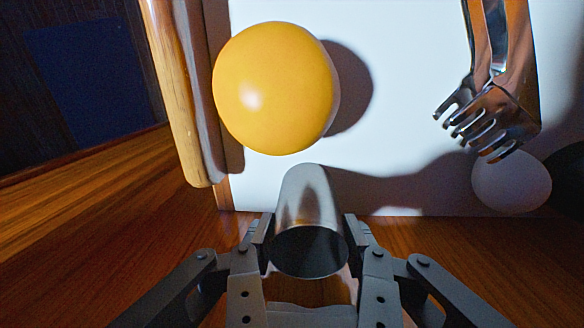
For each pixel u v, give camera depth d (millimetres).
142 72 949
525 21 83
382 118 138
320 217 99
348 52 120
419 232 161
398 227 168
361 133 145
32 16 841
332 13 110
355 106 136
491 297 107
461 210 172
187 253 146
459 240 150
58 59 935
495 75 96
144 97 1011
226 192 183
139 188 239
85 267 131
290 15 112
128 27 847
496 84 97
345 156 156
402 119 137
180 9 93
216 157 148
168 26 89
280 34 70
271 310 60
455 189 161
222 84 77
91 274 126
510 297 106
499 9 83
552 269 120
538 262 126
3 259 134
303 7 109
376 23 110
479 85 118
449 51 113
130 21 834
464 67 116
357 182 166
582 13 95
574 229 153
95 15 827
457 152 145
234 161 166
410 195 168
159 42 91
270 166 166
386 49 116
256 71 70
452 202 168
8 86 1035
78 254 141
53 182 258
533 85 95
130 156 350
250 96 73
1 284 115
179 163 311
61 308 104
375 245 96
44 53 924
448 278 66
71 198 218
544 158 139
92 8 813
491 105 102
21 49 923
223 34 120
